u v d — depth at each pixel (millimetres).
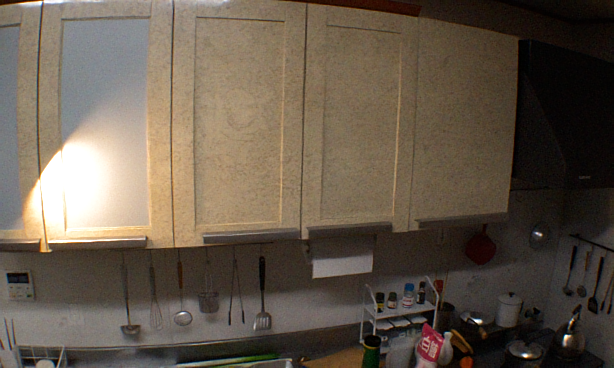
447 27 1387
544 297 2283
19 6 976
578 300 2066
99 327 1548
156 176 1191
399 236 1879
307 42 1253
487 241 1927
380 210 1436
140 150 1172
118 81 1119
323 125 1315
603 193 1922
